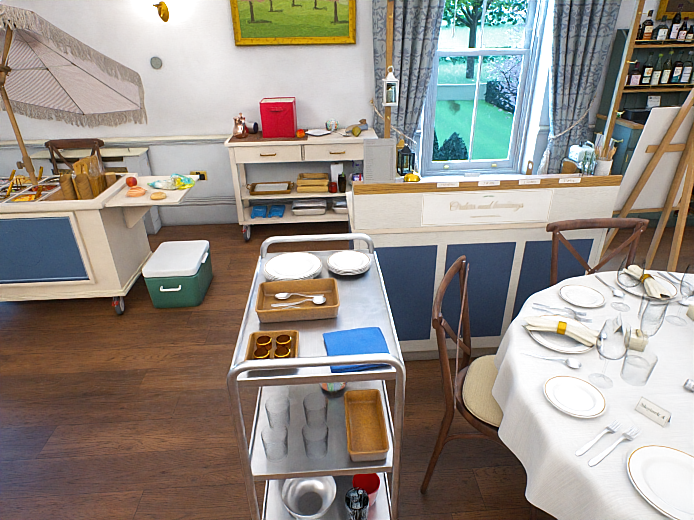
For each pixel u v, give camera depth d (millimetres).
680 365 1369
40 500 1825
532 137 4261
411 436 2083
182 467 1953
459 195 2075
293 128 3661
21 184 2925
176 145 4042
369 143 2041
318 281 1489
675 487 1005
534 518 1639
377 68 3802
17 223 2677
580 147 3862
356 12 3650
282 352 1215
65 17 3538
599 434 1144
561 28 3668
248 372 1164
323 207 4218
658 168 2461
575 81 3848
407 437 2078
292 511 1542
